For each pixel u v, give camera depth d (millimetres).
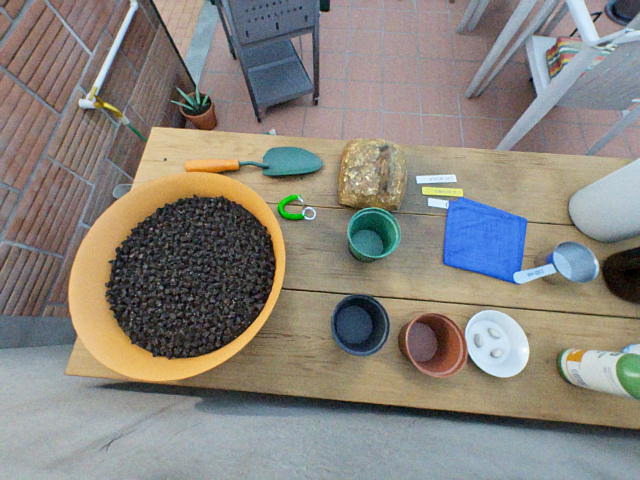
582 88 1170
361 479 265
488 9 2111
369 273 531
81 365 477
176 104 1628
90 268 439
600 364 404
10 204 822
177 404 445
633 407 455
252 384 466
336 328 483
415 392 462
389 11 2105
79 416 365
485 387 465
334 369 474
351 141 569
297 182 599
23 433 305
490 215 566
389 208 540
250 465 273
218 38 2007
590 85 1144
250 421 396
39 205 903
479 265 528
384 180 520
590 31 1057
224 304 451
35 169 887
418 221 567
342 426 407
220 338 434
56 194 960
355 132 1723
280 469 270
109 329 424
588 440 445
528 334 493
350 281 525
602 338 491
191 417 393
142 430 337
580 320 502
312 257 541
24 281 877
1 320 823
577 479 307
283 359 480
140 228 486
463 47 1974
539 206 580
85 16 1015
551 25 1923
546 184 597
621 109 1279
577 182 599
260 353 483
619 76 1069
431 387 465
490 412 453
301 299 514
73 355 482
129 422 359
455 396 460
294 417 430
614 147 1684
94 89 977
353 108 1789
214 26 2050
